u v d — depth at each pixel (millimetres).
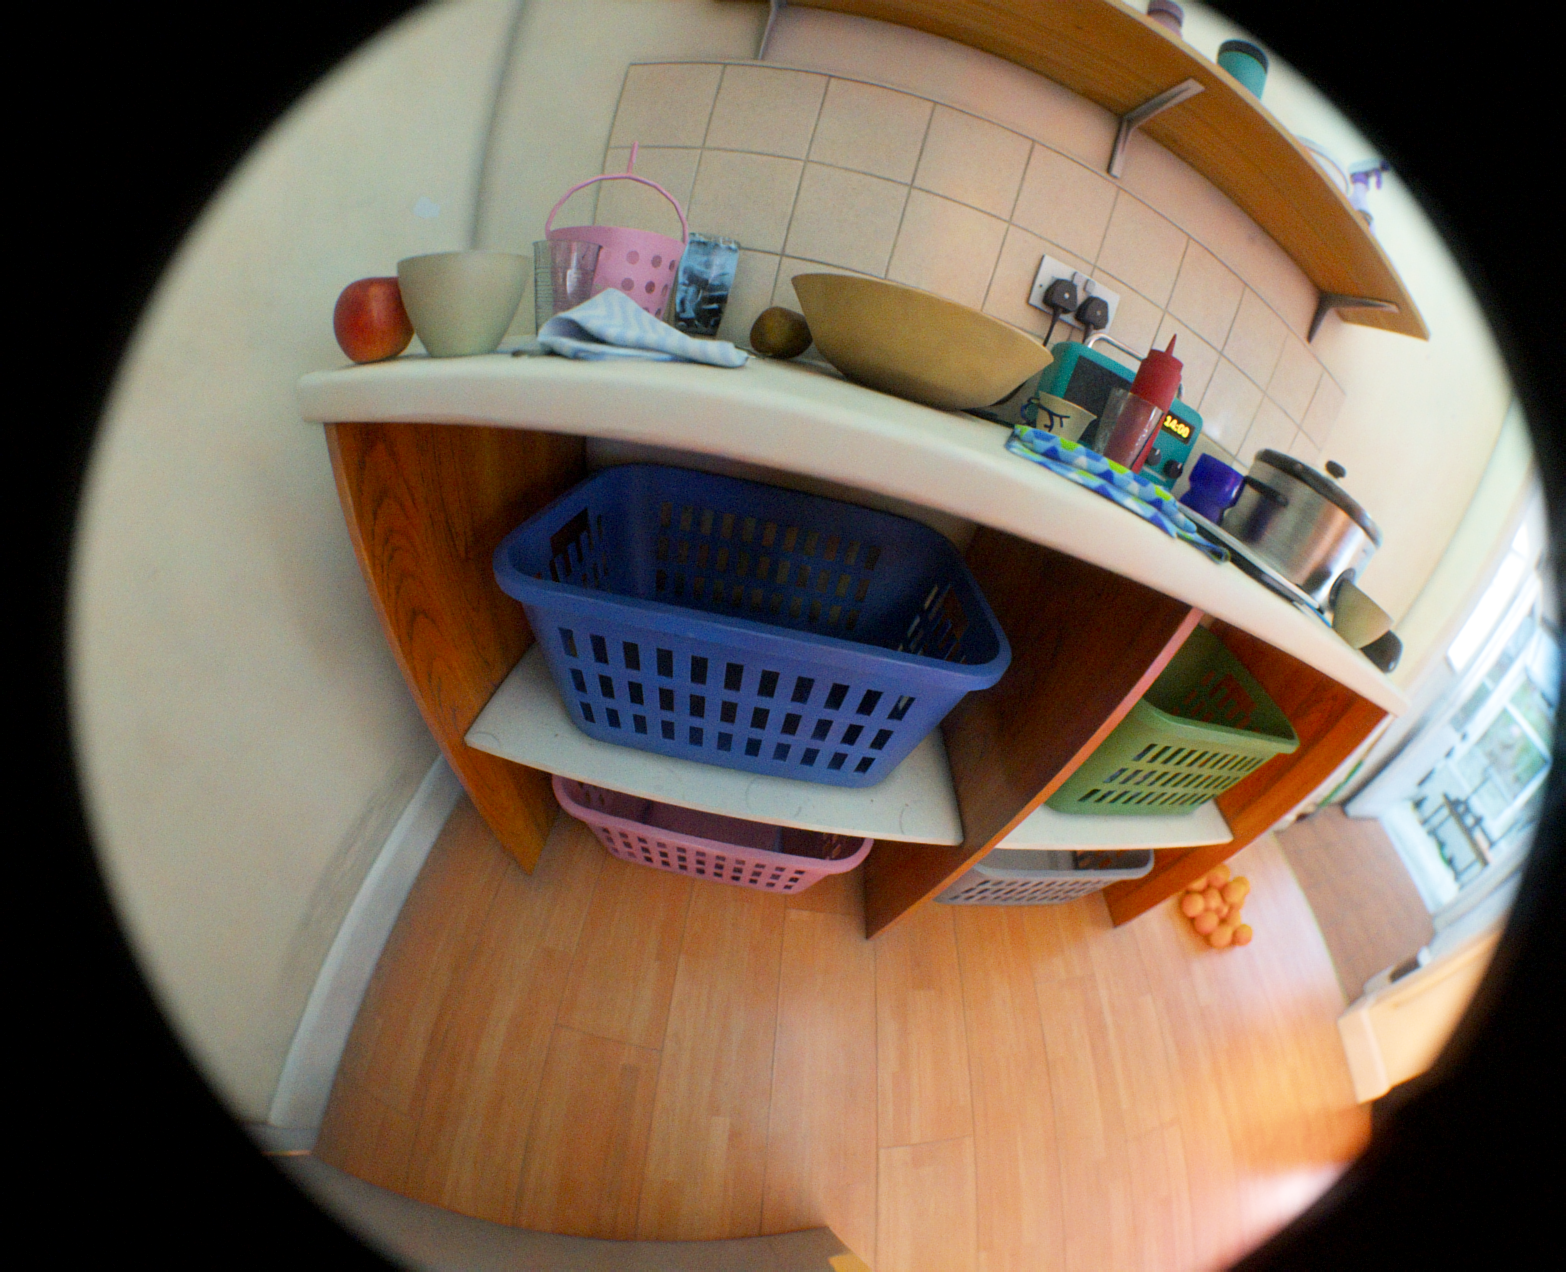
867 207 431
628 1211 301
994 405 589
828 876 904
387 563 304
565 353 204
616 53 248
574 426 204
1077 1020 681
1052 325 491
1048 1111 515
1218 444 573
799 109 335
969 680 400
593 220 434
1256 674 679
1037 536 234
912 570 724
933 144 359
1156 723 433
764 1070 558
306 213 141
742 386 200
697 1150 419
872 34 247
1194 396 531
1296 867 1103
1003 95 292
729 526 765
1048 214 402
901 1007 693
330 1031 290
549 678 602
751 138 365
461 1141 293
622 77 280
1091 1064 593
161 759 137
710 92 312
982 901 874
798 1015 653
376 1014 385
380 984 430
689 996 638
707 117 339
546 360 198
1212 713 785
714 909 787
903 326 307
